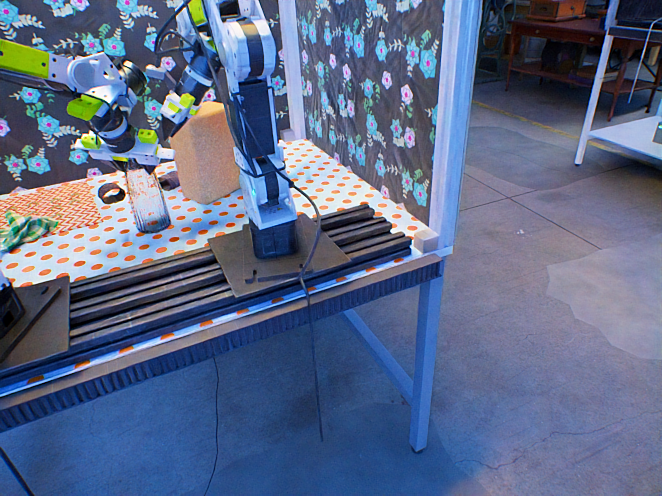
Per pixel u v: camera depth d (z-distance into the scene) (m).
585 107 4.293
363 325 1.563
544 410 1.503
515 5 4.846
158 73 0.943
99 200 1.271
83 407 1.592
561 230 2.452
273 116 0.805
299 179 1.335
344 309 0.901
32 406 0.702
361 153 1.277
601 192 2.808
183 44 0.970
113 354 0.762
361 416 1.513
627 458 1.351
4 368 0.681
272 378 1.667
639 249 2.268
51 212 1.211
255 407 1.562
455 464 1.358
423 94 0.954
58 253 1.042
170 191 1.302
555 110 4.254
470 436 1.434
